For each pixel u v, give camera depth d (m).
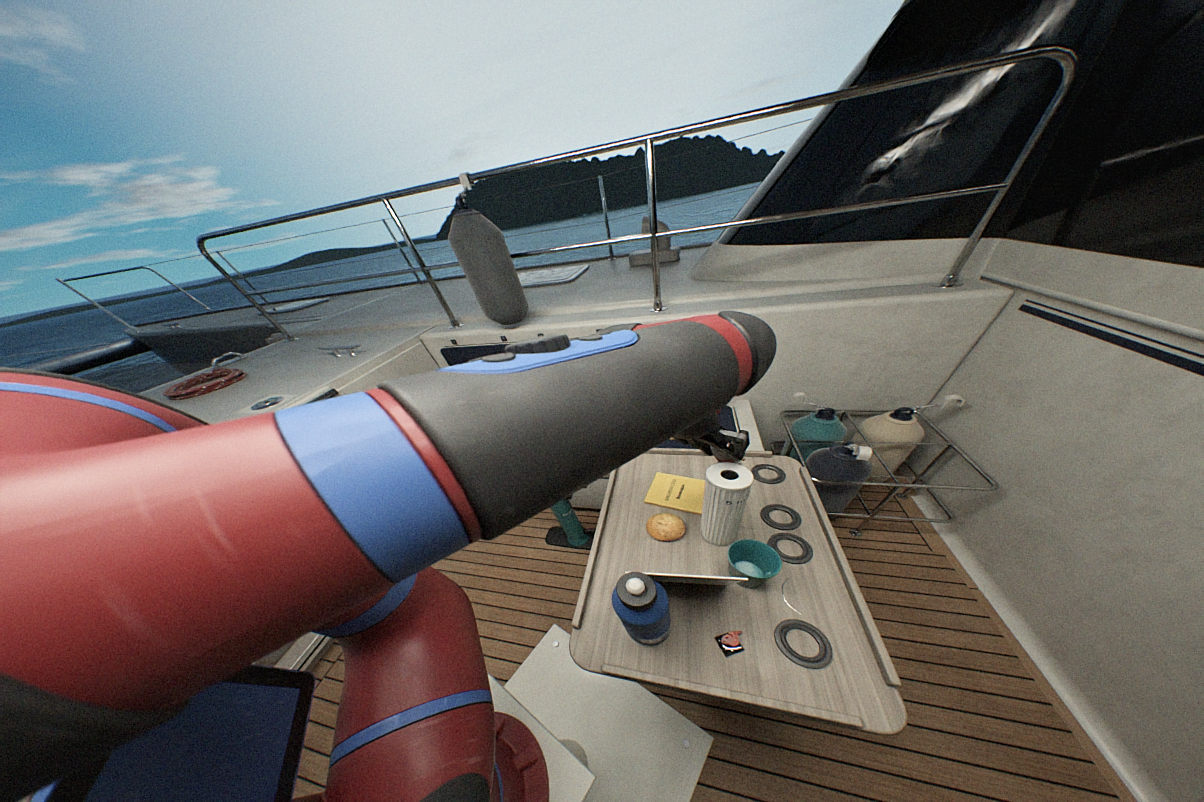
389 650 0.326
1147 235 0.663
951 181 0.978
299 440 0.089
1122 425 0.723
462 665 0.335
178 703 0.081
